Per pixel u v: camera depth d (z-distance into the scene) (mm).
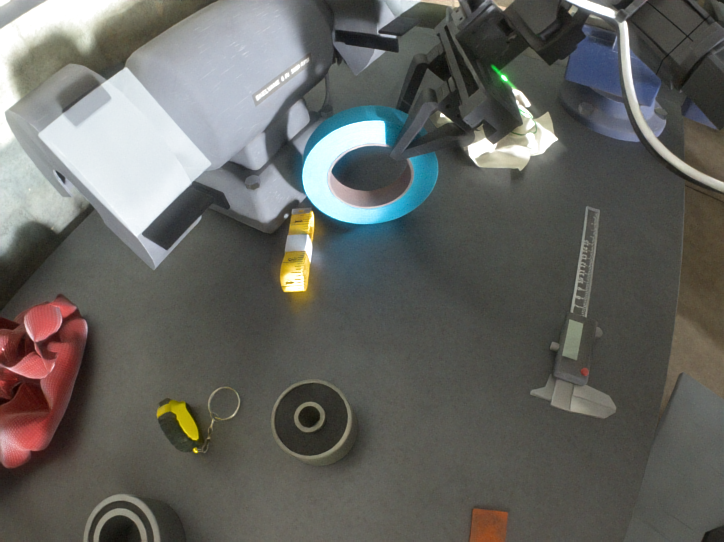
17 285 428
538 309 341
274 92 331
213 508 269
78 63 391
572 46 233
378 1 372
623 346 312
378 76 590
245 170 391
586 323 314
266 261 398
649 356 304
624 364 303
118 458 293
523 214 405
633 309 331
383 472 278
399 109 330
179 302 379
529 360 316
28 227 417
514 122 237
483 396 303
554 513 247
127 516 233
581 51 441
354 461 284
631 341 314
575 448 272
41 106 196
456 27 247
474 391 306
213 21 284
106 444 300
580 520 242
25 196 400
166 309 376
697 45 159
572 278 356
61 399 304
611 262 362
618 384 295
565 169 439
